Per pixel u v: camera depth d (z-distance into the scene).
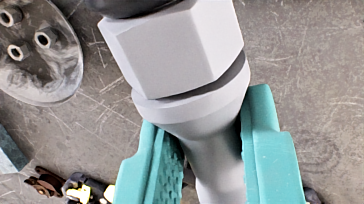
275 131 0.097
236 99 0.097
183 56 0.086
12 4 0.365
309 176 0.400
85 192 0.506
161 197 0.098
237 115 0.110
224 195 0.122
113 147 0.464
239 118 0.109
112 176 0.500
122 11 0.081
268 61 0.334
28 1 0.357
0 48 0.400
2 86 0.403
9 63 0.408
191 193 0.474
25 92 0.408
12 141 0.513
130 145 0.453
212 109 0.094
